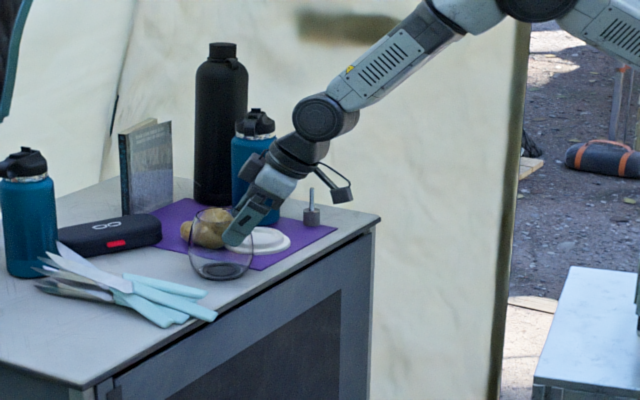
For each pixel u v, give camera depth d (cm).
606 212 440.6
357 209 210.4
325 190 212.4
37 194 164.3
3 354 146.6
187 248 180.5
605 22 148.9
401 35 150.7
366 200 208.7
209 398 163.9
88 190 207.4
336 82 155.3
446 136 196.1
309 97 156.6
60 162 223.8
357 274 193.8
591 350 167.8
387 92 156.0
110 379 144.2
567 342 170.2
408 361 216.0
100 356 146.3
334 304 189.1
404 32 150.5
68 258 164.1
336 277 187.8
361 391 205.1
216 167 195.7
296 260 177.0
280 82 208.7
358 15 197.2
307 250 180.8
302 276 178.5
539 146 522.0
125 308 159.9
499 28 185.4
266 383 176.3
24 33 194.7
